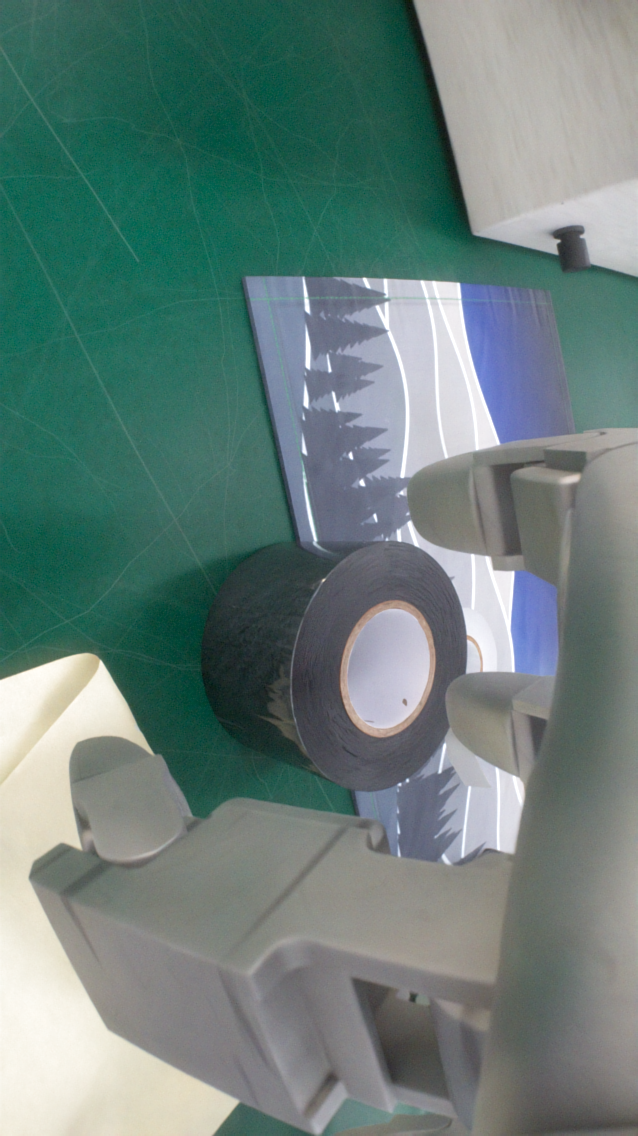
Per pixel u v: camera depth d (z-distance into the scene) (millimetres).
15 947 166
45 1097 147
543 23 254
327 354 259
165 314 211
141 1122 184
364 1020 50
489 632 308
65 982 175
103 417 196
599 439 112
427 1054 57
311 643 187
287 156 248
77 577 190
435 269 315
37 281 180
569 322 421
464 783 322
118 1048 185
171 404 213
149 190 205
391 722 213
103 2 187
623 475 65
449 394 316
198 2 215
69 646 188
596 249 383
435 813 306
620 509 57
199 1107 193
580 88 255
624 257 415
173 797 91
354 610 198
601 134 256
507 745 150
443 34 292
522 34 264
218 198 225
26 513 179
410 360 295
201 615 221
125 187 199
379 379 280
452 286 321
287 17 248
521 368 366
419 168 310
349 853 61
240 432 233
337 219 268
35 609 181
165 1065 193
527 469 120
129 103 198
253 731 206
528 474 114
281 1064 50
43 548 183
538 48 261
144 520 206
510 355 358
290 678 182
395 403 287
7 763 165
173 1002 56
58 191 183
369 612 202
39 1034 157
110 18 190
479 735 159
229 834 69
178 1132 188
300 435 249
